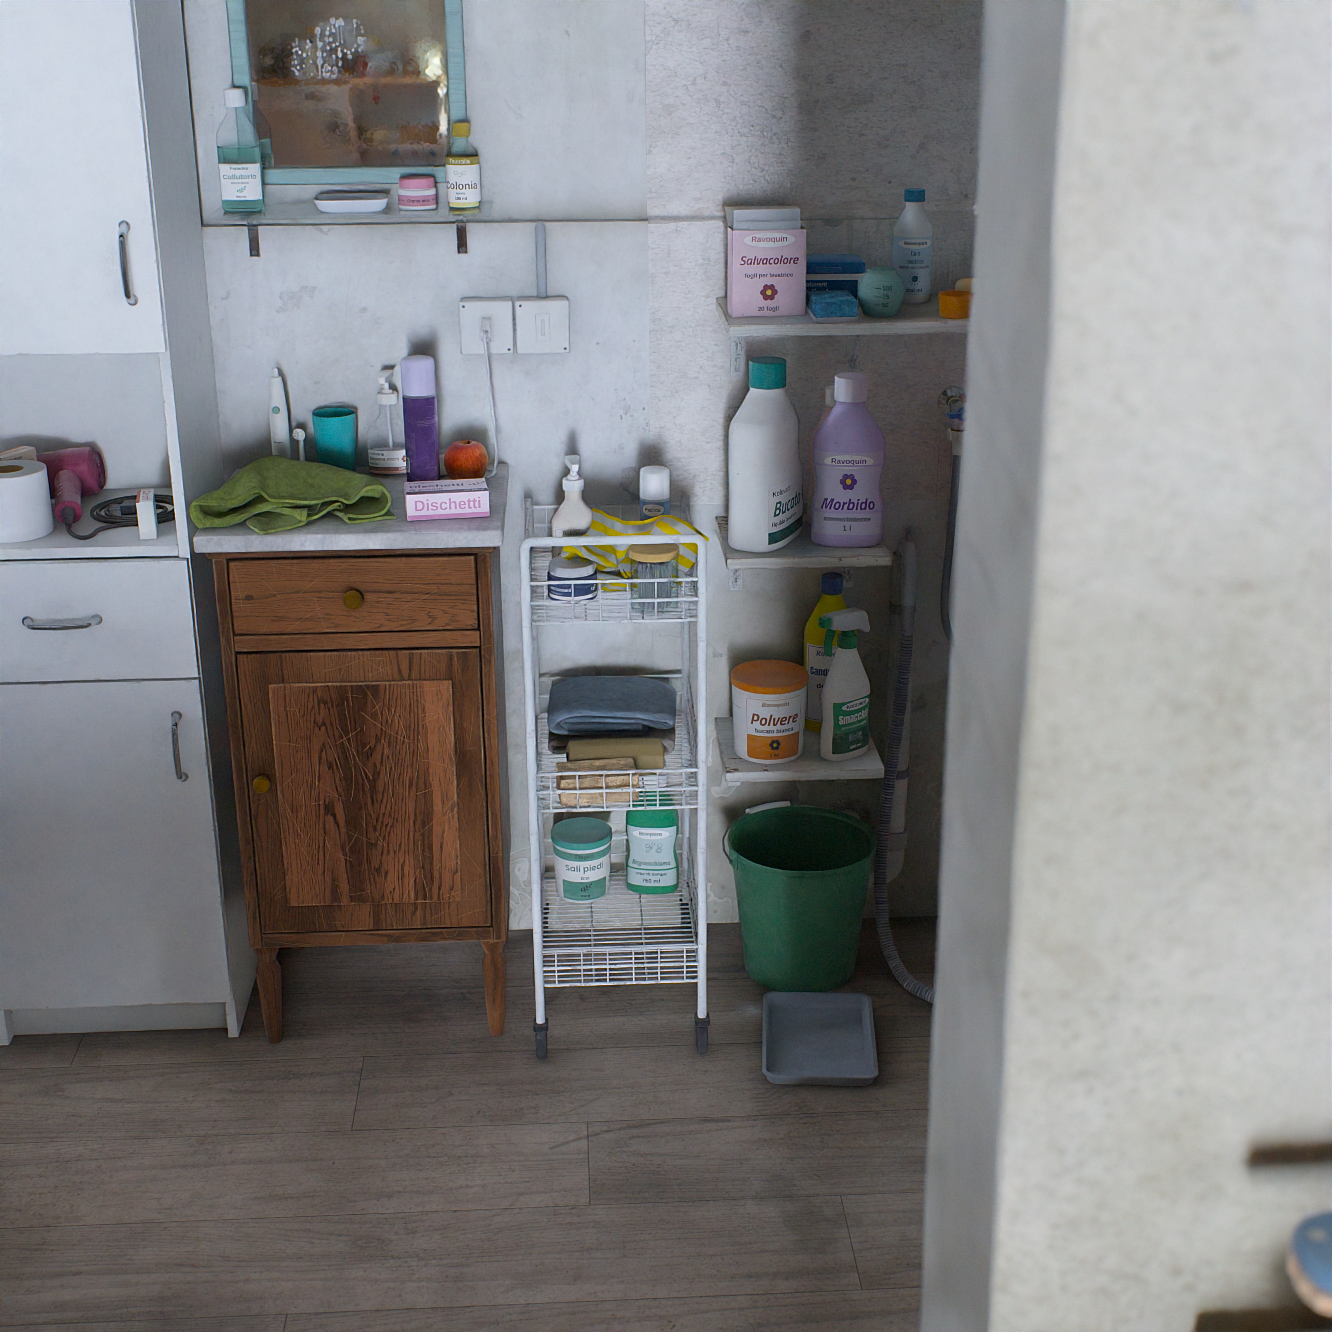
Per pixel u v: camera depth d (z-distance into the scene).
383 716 2.830
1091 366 0.906
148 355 2.978
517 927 3.384
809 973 3.152
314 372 3.011
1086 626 0.954
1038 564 0.943
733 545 2.951
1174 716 0.974
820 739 3.087
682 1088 2.915
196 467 2.831
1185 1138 1.067
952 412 2.998
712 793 3.314
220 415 3.027
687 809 3.280
